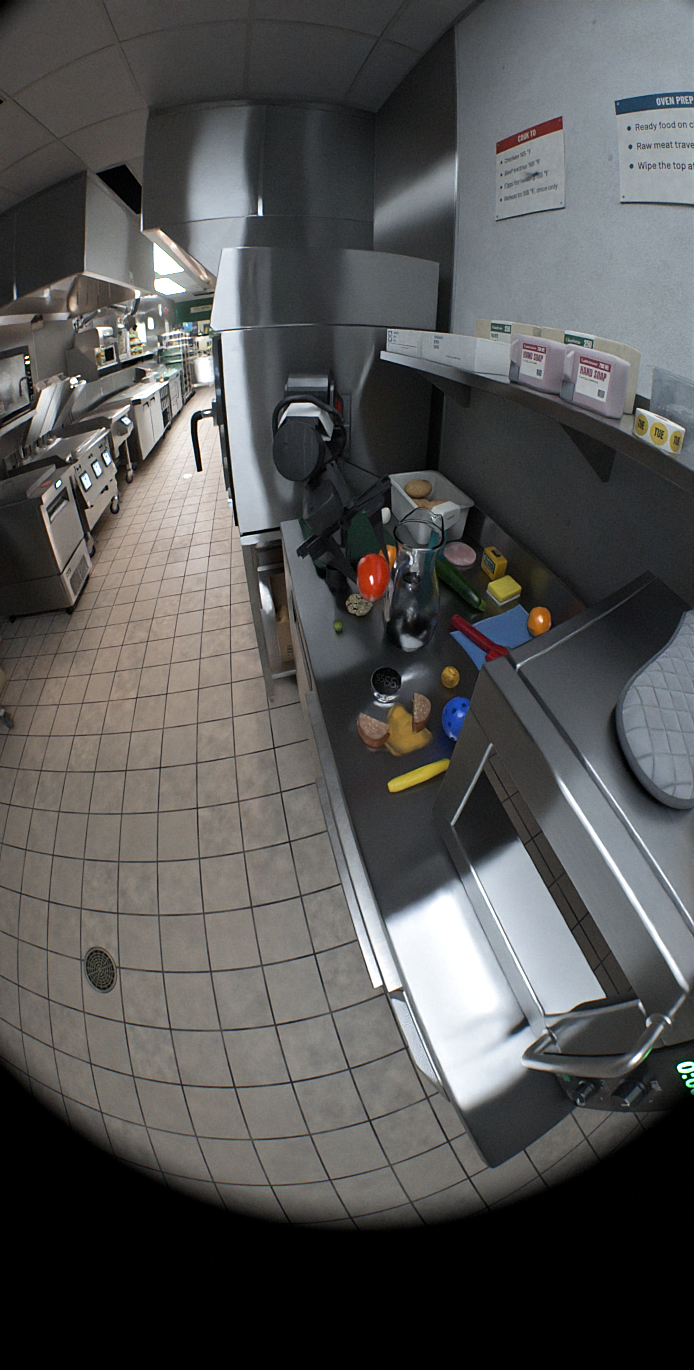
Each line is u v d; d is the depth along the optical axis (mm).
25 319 1943
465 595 891
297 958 762
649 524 557
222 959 707
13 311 1721
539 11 312
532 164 621
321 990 675
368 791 507
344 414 685
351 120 1352
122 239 2035
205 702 1617
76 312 2871
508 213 768
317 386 436
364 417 1229
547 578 845
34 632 1740
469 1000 237
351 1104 326
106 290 2956
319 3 543
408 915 347
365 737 579
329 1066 446
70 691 1467
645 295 461
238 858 1035
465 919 334
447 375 745
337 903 940
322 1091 363
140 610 2113
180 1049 376
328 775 576
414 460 1378
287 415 427
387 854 422
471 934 314
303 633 803
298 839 1134
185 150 1146
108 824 985
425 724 605
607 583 684
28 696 1332
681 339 407
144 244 2642
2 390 1320
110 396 4520
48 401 2065
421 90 945
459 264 1060
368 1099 343
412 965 288
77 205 1247
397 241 1465
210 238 1431
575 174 516
